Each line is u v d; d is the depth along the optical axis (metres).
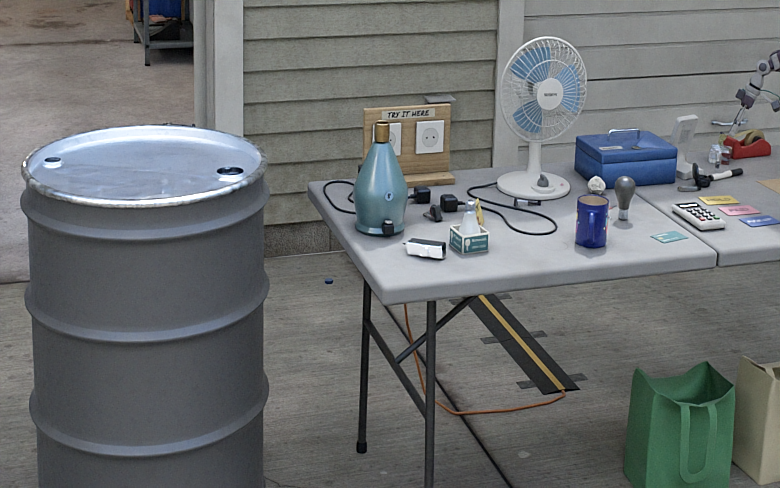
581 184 3.607
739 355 4.410
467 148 5.267
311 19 4.927
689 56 5.801
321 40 4.963
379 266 2.981
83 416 3.093
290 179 5.042
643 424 3.501
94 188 3.101
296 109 4.990
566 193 3.509
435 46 5.127
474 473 3.626
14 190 5.736
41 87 7.434
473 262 3.026
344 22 4.972
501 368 4.251
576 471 3.656
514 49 5.208
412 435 3.814
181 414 3.105
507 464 3.678
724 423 3.536
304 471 3.603
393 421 3.889
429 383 3.060
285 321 4.536
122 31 8.937
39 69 7.833
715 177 3.677
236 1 4.776
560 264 3.034
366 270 2.992
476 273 2.963
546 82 3.410
